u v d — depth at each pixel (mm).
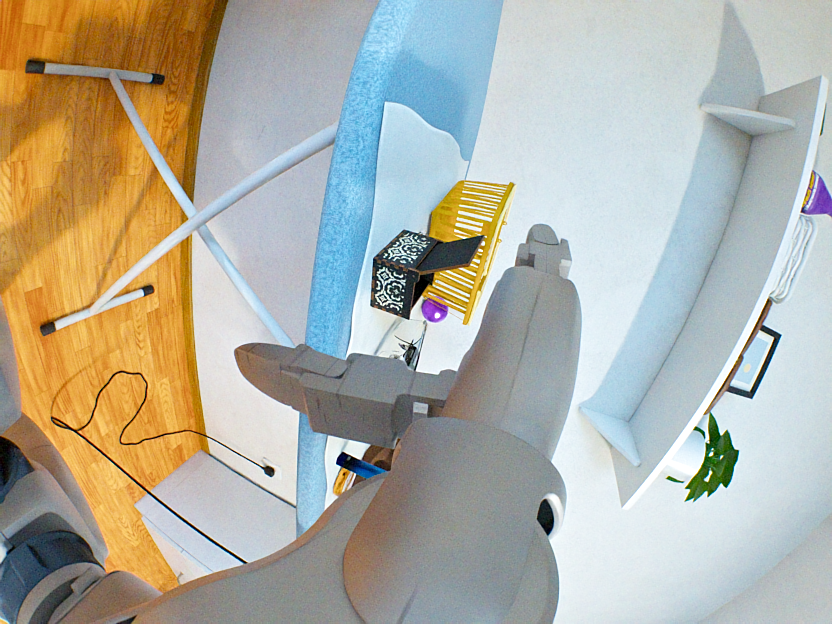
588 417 737
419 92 250
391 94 210
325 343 272
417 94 248
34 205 479
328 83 697
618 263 649
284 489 1255
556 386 99
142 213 801
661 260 618
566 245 177
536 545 65
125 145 664
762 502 681
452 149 399
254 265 923
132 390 929
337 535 65
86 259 668
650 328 667
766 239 410
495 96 614
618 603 976
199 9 648
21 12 257
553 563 62
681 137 528
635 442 672
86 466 760
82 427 736
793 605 538
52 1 299
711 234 566
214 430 1279
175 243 506
